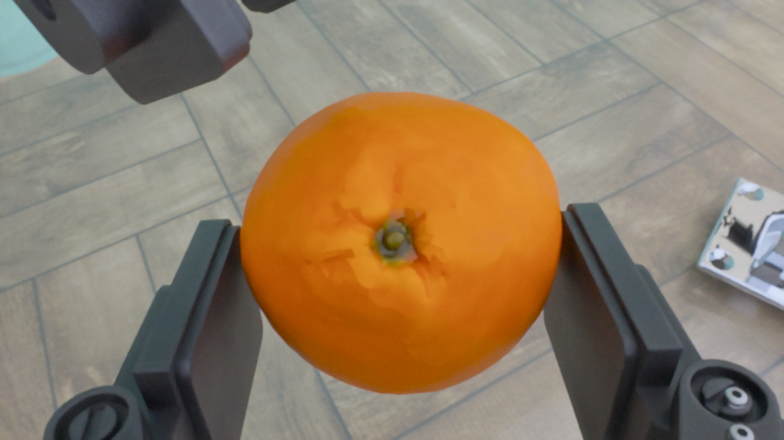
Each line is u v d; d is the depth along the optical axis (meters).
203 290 0.093
